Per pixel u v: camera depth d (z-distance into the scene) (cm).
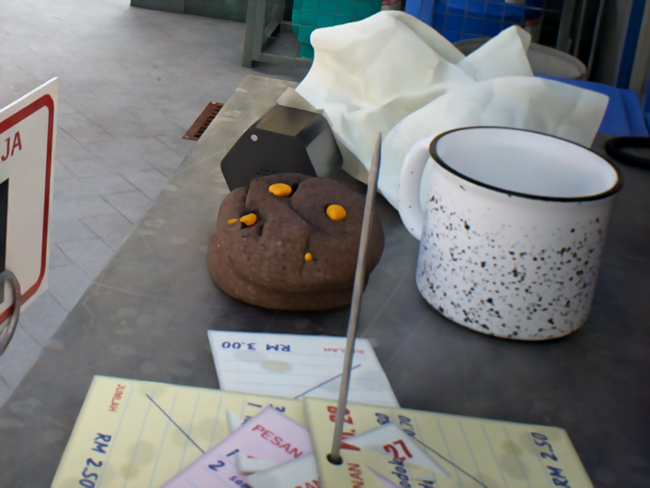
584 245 58.4
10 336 31.5
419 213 67.8
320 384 53.5
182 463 47.8
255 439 48.7
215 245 64.6
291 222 60.8
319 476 46.8
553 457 49.7
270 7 411.9
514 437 50.6
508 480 48.0
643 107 205.3
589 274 59.5
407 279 65.3
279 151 69.4
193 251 66.8
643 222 74.1
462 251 59.6
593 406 55.1
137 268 64.6
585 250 58.6
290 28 408.4
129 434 49.4
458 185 59.2
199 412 50.7
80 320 59.2
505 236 58.1
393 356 58.0
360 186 76.5
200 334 58.7
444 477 47.6
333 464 47.5
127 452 48.4
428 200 62.3
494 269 58.8
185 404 51.2
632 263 68.8
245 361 54.9
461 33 346.2
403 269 66.4
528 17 353.0
